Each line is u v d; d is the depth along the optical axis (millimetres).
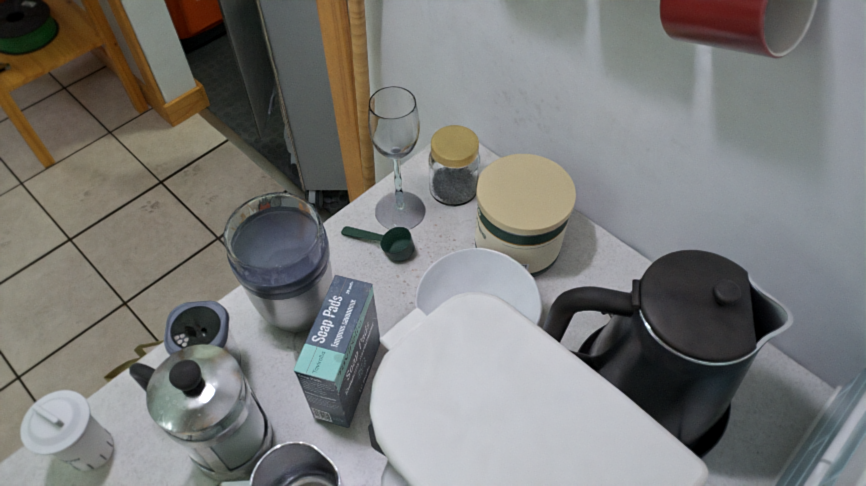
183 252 2026
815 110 618
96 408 793
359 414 788
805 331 791
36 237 2061
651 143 789
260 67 1891
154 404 628
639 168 828
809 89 610
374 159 1357
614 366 687
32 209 2124
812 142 639
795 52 599
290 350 835
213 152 2260
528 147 965
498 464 494
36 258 2016
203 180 2190
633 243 923
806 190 676
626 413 516
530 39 831
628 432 507
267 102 1969
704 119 714
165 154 2256
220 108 2381
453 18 913
